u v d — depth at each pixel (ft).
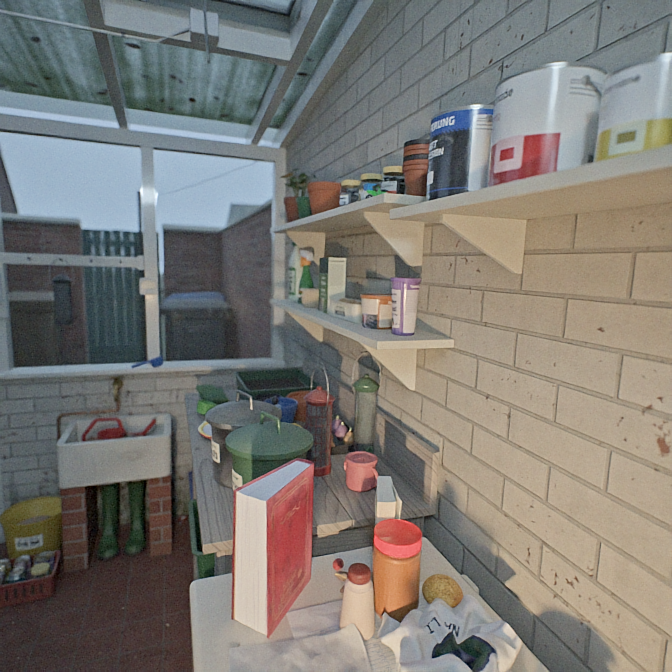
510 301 3.051
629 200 2.042
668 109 1.695
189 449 8.842
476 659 2.323
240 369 8.933
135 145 7.864
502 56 3.085
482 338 3.330
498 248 2.862
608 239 2.372
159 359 8.254
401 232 3.987
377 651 2.506
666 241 2.103
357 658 2.452
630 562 2.307
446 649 2.437
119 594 6.859
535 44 2.815
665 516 2.139
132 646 5.963
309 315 5.096
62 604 6.648
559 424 2.693
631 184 1.677
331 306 4.946
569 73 2.058
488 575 3.337
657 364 2.152
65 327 19.552
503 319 3.118
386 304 4.040
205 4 5.026
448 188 2.714
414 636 2.423
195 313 16.055
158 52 6.021
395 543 2.625
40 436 7.969
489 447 3.286
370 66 5.037
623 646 2.360
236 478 3.477
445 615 2.623
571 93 2.070
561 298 2.658
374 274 5.050
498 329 3.167
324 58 6.002
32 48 5.967
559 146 2.104
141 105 7.536
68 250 19.166
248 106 7.557
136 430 8.312
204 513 3.624
